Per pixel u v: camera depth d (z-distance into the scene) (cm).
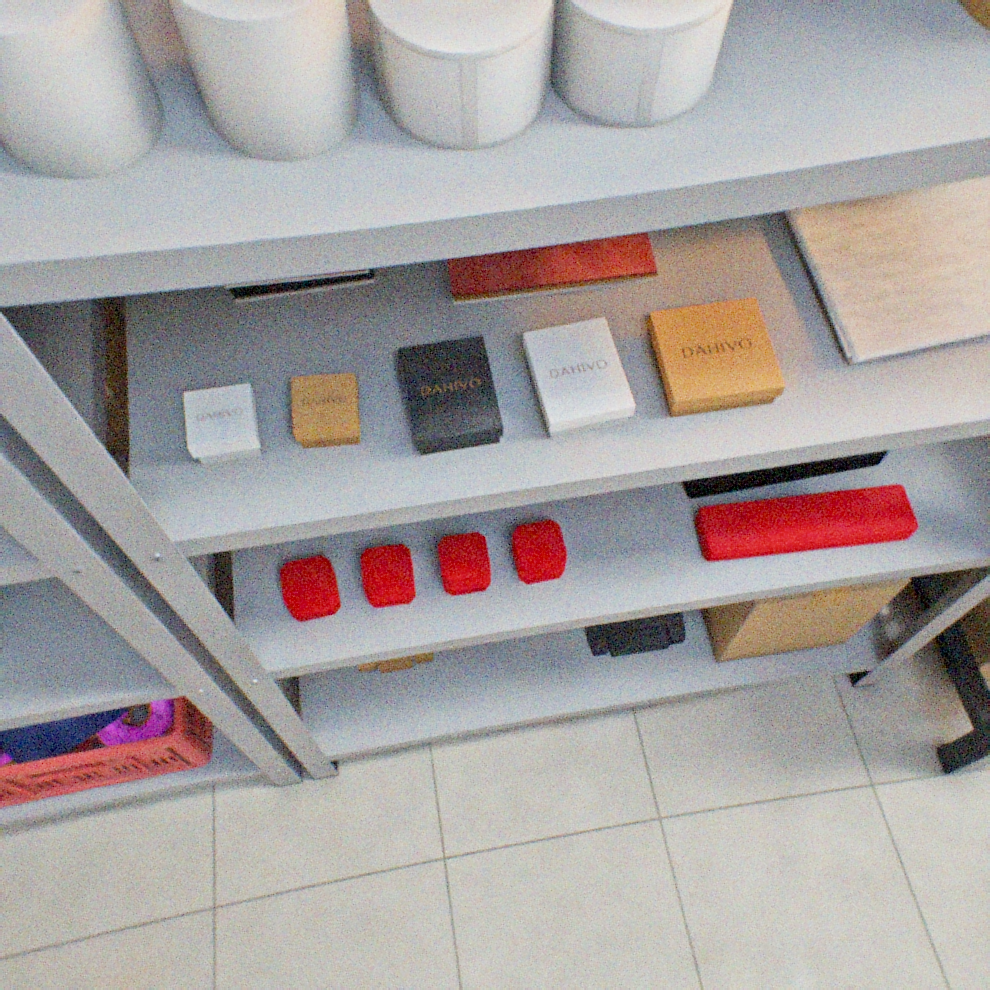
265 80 47.8
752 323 83.4
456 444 80.2
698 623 156.5
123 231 49.8
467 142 52.2
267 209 50.7
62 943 147.1
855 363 85.0
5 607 111.5
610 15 48.6
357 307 87.4
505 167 52.2
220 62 47.3
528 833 153.4
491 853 152.1
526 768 157.7
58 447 62.6
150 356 84.8
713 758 158.8
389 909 148.7
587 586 113.1
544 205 51.1
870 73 55.1
